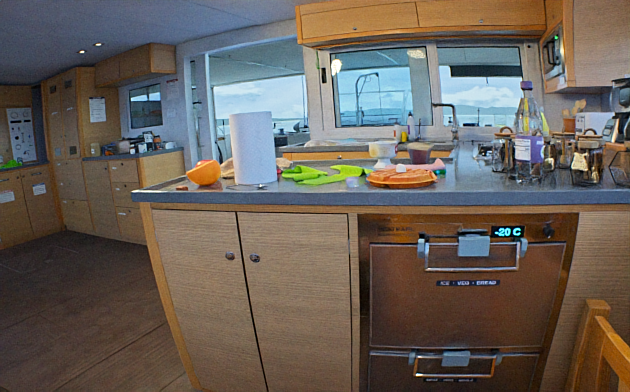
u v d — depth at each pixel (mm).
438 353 873
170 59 3249
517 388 817
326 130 2894
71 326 1730
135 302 2098
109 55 3169
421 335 865
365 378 957
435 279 824
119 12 2016
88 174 3384
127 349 1558
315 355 986
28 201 3393
